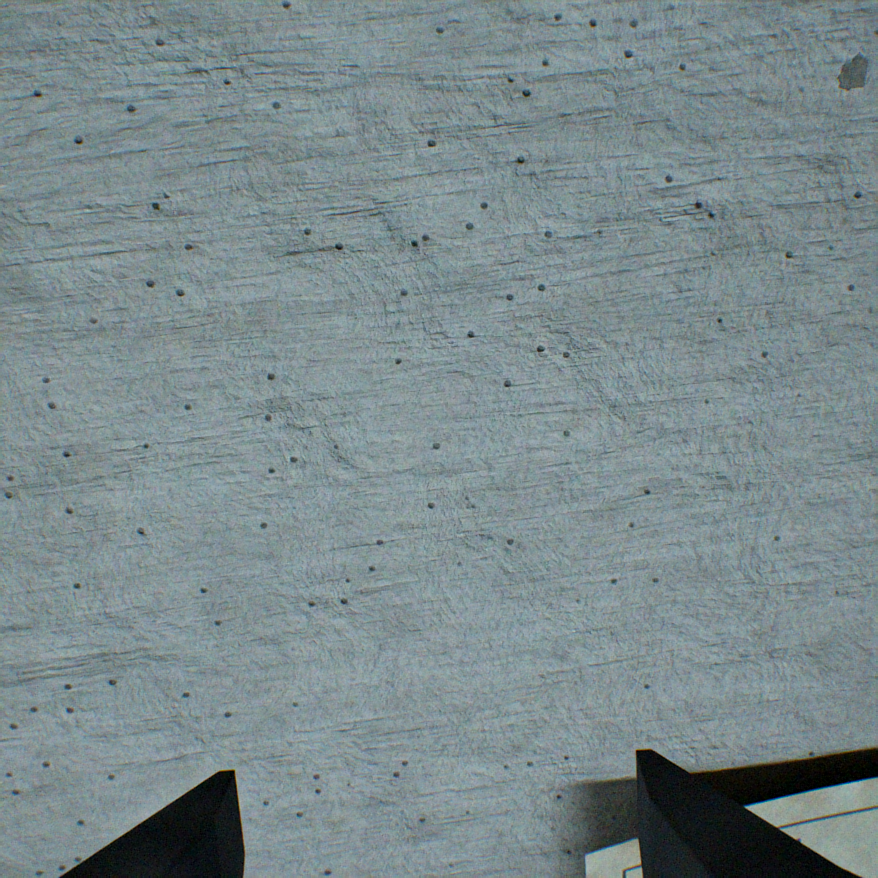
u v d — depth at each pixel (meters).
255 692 0.617
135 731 0.617
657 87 0.546
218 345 0.561
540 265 0.565
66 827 0.630
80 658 0.601
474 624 0.619
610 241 0.565
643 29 0.537
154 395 0.565
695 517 0.614
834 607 0.638
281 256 0.551
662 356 0.586
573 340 0.578
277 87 0.529
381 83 0.533
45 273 0.542
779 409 0.600
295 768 0.633
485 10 0.528
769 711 0.653
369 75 0.531
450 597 0.613
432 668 0.624
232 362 0.564
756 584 0.629
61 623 0.595
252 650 0.610
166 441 0.572
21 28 0.511
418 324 0.568
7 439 0.564
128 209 0.538
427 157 0.545
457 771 0.644
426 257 0.559
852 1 0.543
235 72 0.525
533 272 0.566
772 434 0.604
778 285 0.581
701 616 0.631
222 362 0.563
